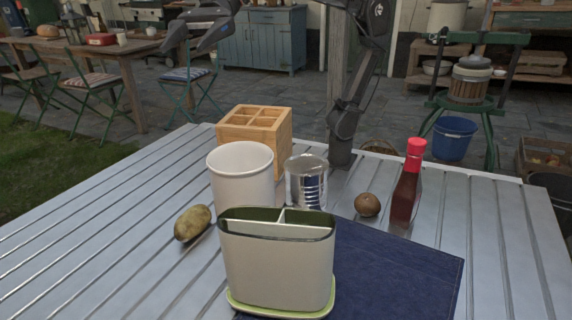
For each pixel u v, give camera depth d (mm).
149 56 5271
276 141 823
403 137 2769
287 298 497
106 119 3224
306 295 490
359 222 730
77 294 594
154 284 604
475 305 545
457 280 583
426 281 583
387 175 891
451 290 566
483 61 1808
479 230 696
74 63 2450
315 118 3187
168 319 541
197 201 817
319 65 4644
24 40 3129
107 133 3041
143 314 550
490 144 1854
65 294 592
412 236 687
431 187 836
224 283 606
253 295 509
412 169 642
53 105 3584
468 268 626
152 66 5239
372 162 953
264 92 3932
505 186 829
